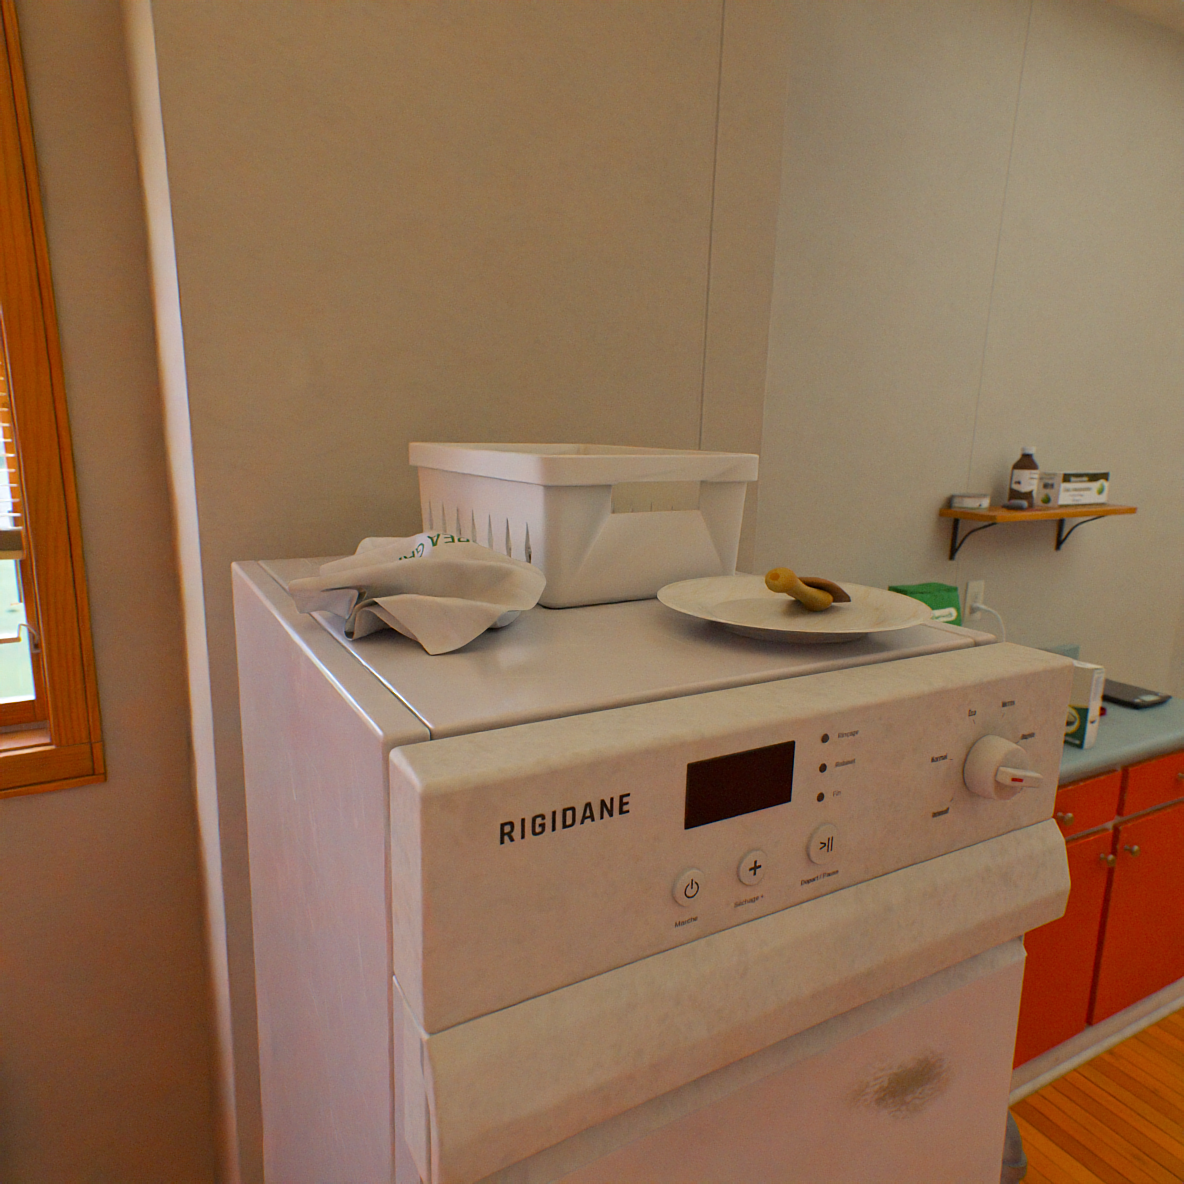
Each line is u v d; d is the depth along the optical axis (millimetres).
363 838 431
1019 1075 2023
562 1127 386
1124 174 2258
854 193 1821
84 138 1147
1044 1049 2040
